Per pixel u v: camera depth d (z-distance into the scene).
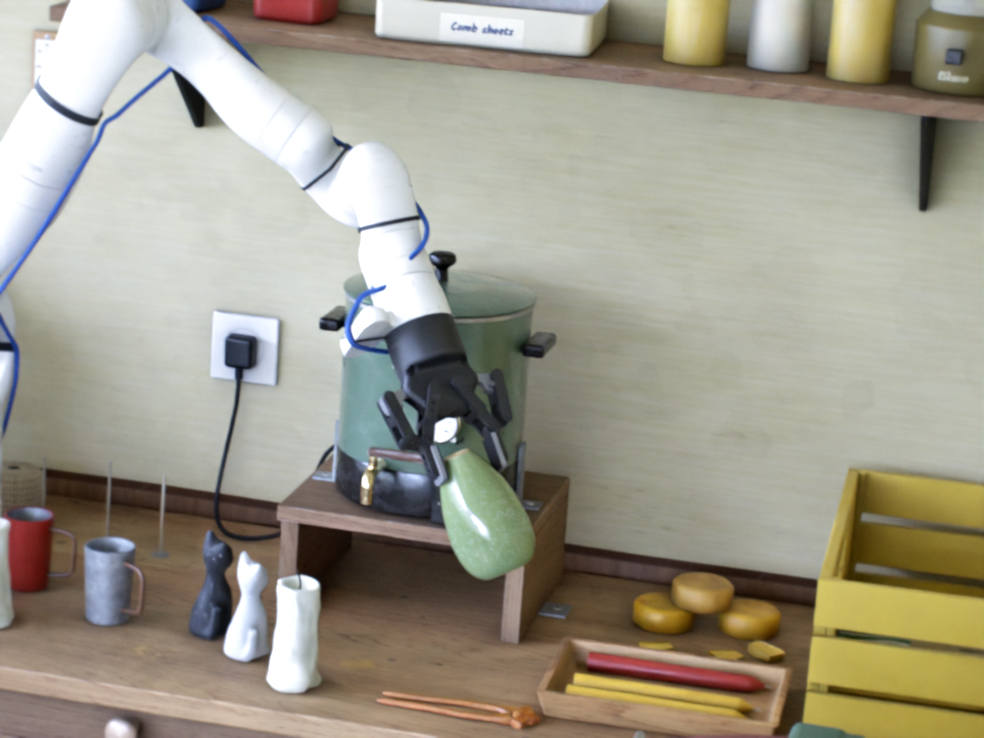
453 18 2.949
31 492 3.224
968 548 3.065
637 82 2.900
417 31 2.960
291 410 3.288
